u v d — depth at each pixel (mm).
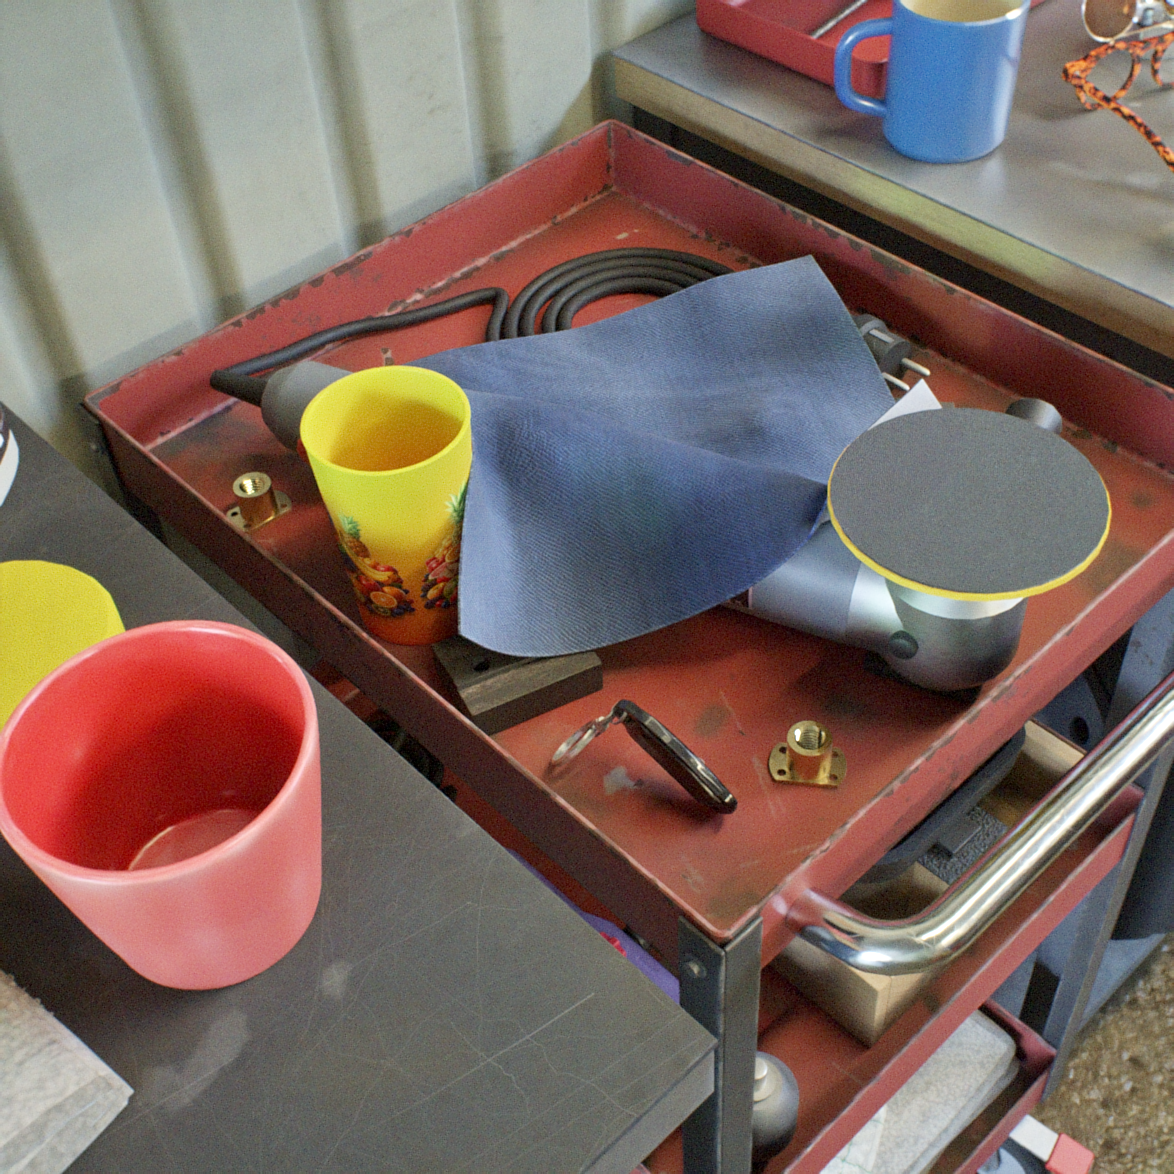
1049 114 1019
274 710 552
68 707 539
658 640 797
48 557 714
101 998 553
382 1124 515
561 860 698
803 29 1109
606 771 740
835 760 734
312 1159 508
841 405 879
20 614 658
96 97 854
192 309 973
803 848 704
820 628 753
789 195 1086
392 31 971
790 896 642
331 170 1004
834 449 856
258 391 881
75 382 944
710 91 1063
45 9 810
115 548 716
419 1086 524
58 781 540
